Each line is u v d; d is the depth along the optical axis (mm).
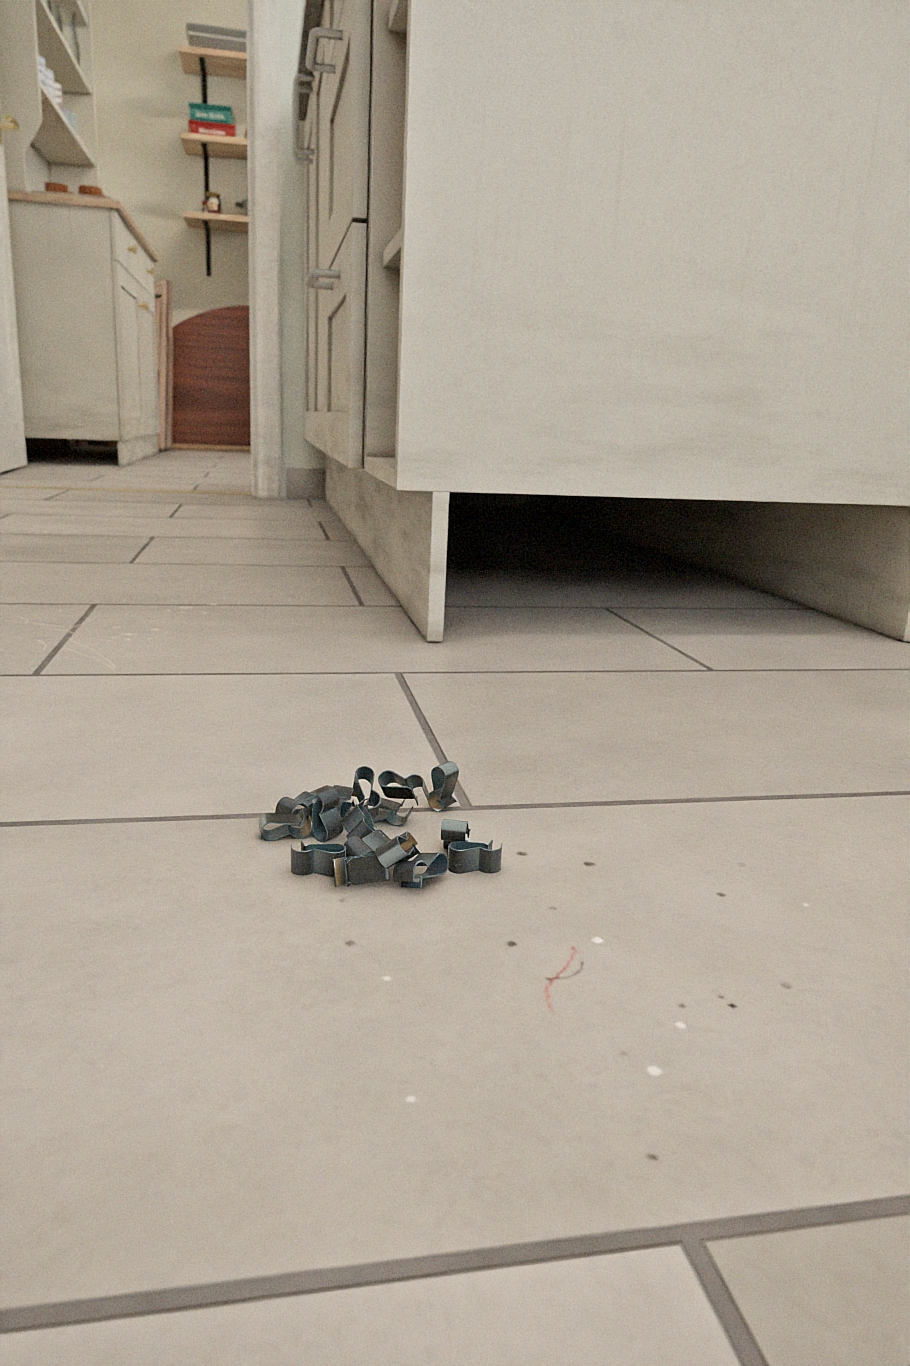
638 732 699
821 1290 250
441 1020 354
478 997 370
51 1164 279
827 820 555
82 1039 335
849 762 656
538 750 651
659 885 467
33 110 3078
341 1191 274
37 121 3088
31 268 3198
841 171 895
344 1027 348
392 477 927
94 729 653
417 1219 266
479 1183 280
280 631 968
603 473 932
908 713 779
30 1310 234
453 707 740
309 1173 280
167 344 4705
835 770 639
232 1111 304
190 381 4948
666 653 949
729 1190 281
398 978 380
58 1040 334
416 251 844
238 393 5001
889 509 1069
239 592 1164
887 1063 342
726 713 756
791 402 948
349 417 1163
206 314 4920
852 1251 262
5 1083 312
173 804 536
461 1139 296
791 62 861
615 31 826
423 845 499
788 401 947
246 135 4544
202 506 2156
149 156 4722
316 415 1861
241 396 5006
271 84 2182
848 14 859
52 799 535
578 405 909
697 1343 234
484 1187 278
